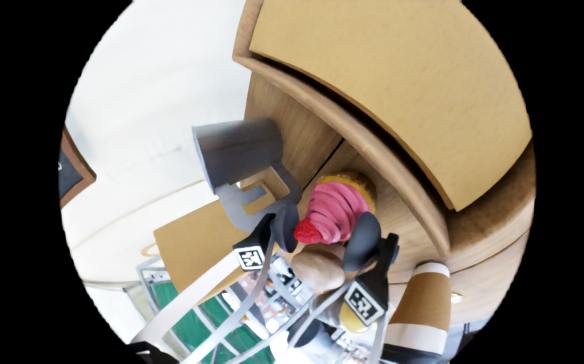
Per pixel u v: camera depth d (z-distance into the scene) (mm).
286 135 170
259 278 54
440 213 53
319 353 596
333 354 582
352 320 115
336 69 64
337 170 134
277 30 74
